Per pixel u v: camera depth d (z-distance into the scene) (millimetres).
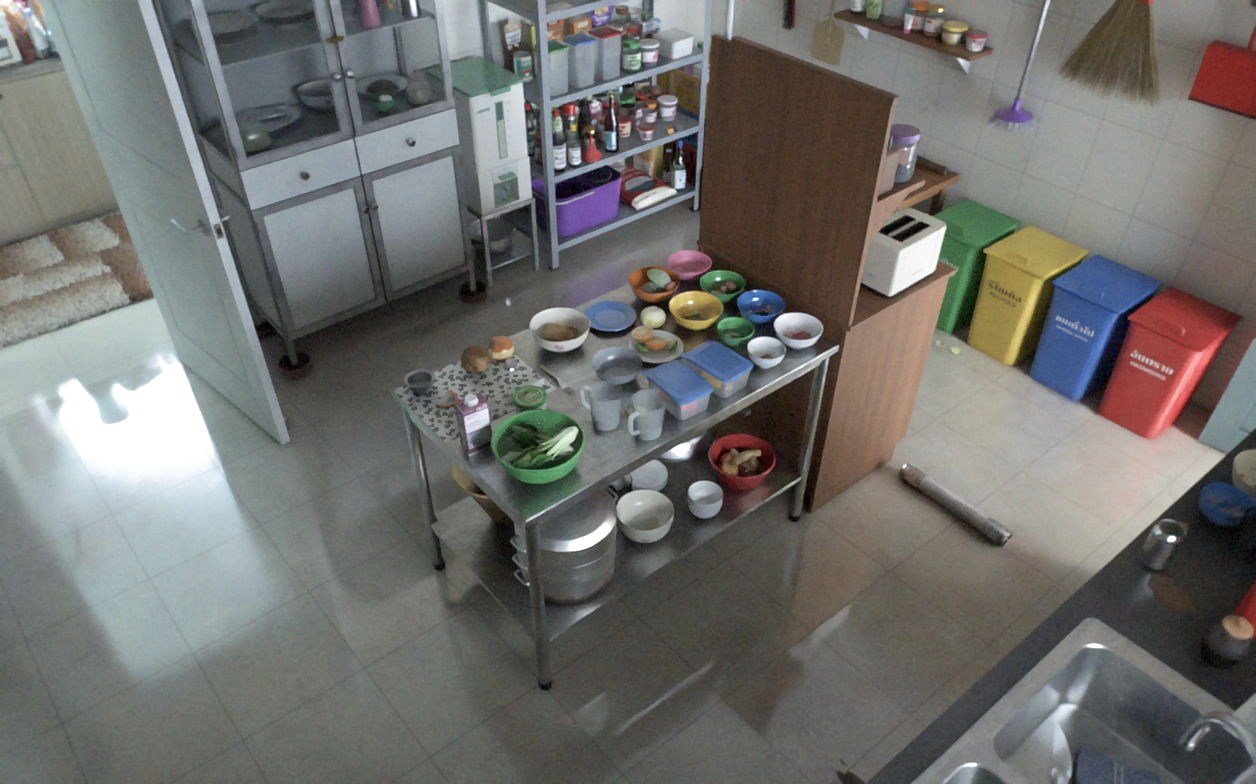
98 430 3849
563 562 2731
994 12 3919
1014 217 4252
